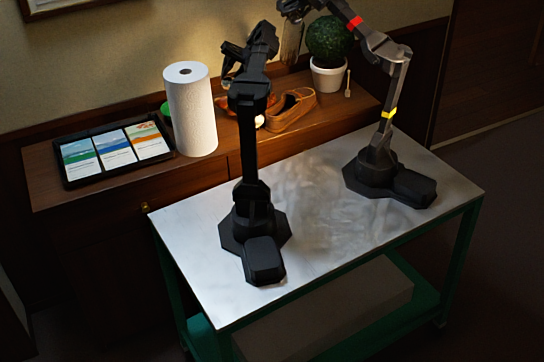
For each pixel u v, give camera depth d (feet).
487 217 8.654
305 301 6.219
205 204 5.324
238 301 4.424
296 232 5.002
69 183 5.276
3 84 5.419
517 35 13.569
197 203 5.338
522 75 12.040
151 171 5.530
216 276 4.628
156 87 6.251
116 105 6.127
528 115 10.829
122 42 5.749
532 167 9.582
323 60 6.574
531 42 13.270
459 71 12.224
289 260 4.745
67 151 5.741
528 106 11.078
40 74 5.543
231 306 4.388
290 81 6.857
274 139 5.964
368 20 7.097
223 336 4.318
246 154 4.419
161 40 5.938
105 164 5.554
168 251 4.907
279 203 5.309
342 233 4.980
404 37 7.551
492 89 11.607
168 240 4.965
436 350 6.861
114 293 6.291
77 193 5.296
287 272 4.642
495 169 9.562
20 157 5.970
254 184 4.599
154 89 6.254
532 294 7.479
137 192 5.570
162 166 5.589
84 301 6.145
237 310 4.357
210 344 6.193
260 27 4.922
